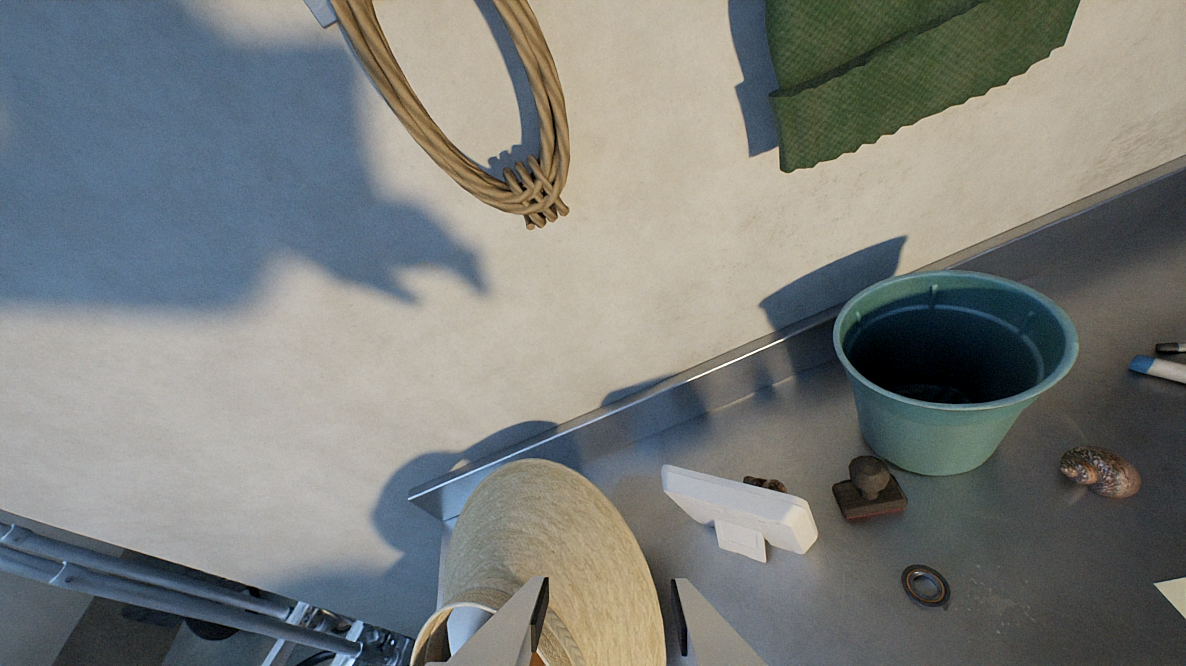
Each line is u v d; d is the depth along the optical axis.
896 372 0.524
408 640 1.359
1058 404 0.462
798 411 0.568
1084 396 0.459
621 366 0.557
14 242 0.349
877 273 0.536
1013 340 0.412
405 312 0.451
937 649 0.379
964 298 0.435
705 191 0.427
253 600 1.347
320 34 0.301
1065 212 0.516
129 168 0.331
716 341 0.560
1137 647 0.341
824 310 0.557
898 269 0.538
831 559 0.449
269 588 0.740
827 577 0.440
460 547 0.494
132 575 1.130
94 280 0.377
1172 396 0.432
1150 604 0.352
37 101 0.299
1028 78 0.415
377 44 0.265
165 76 0.302
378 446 0.569
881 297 0.460
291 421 0.516
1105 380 0.461
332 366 0.477
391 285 0.429
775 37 0.303
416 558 0.766
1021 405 0.353
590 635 0.403
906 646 0.387
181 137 0.324
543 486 0.490
